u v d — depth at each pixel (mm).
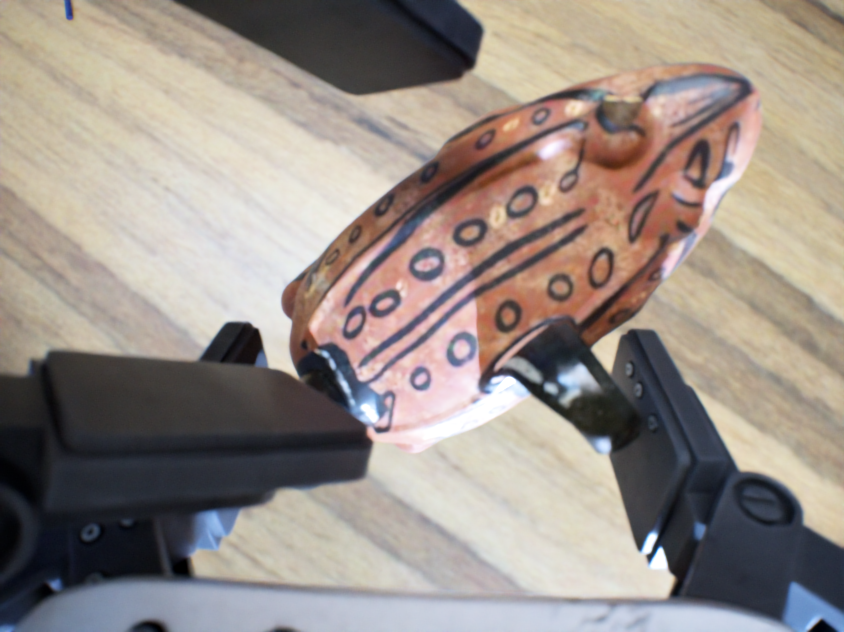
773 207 286
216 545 95
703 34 303
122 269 291
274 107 303
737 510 69
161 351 284
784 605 56
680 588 80
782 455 267
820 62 299
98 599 52
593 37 304
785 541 64
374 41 63
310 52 71
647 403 91
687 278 282
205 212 294
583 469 269
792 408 270
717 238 285
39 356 285
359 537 267
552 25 306
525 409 274
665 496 81
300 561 266
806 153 291
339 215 292
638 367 96
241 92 305
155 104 305
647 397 91
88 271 292
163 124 303
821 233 283
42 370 60
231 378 74
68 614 50
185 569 84
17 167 303
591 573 262
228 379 73
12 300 291
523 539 265
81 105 307
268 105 303
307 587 57
